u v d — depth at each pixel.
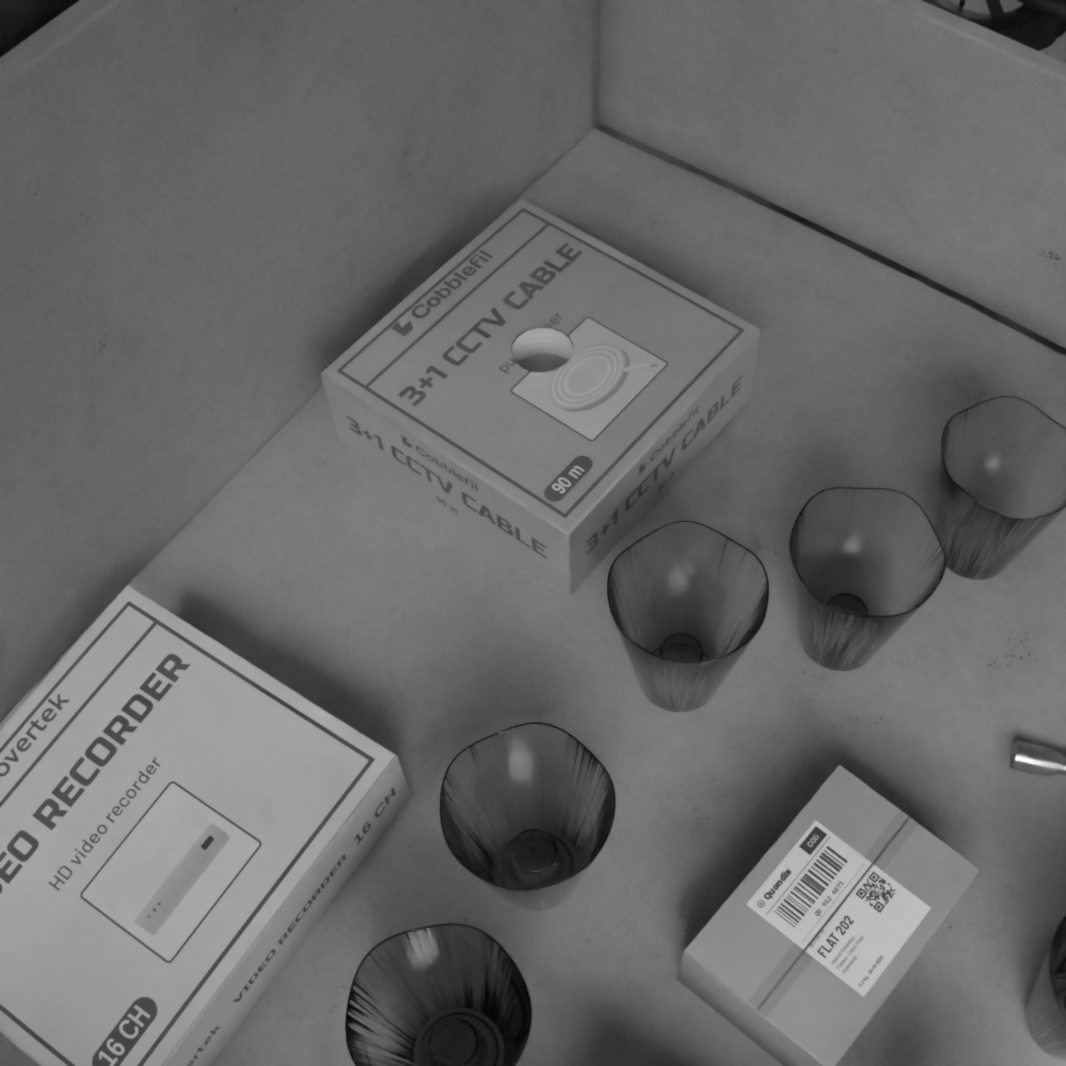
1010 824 1.098
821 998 0.937
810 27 1.210
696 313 1.223
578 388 1.178
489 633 1.177
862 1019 0.930
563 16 1.311
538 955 1.040
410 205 1.271
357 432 1.230
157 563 1.208
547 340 1.240
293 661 1.161
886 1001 1.026
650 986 1.030
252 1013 1.013
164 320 1.049
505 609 1.189
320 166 1.115
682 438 1.207
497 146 1.348
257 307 1.150
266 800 1.005
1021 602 1.201
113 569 1.168
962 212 1.283
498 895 1.063
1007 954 1.044
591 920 1.055
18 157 0.821
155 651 1.065
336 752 1.025
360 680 1.154
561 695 1.149
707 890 1.068
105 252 0.946
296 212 1.122
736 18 1.254
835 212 1.389
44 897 0.964
